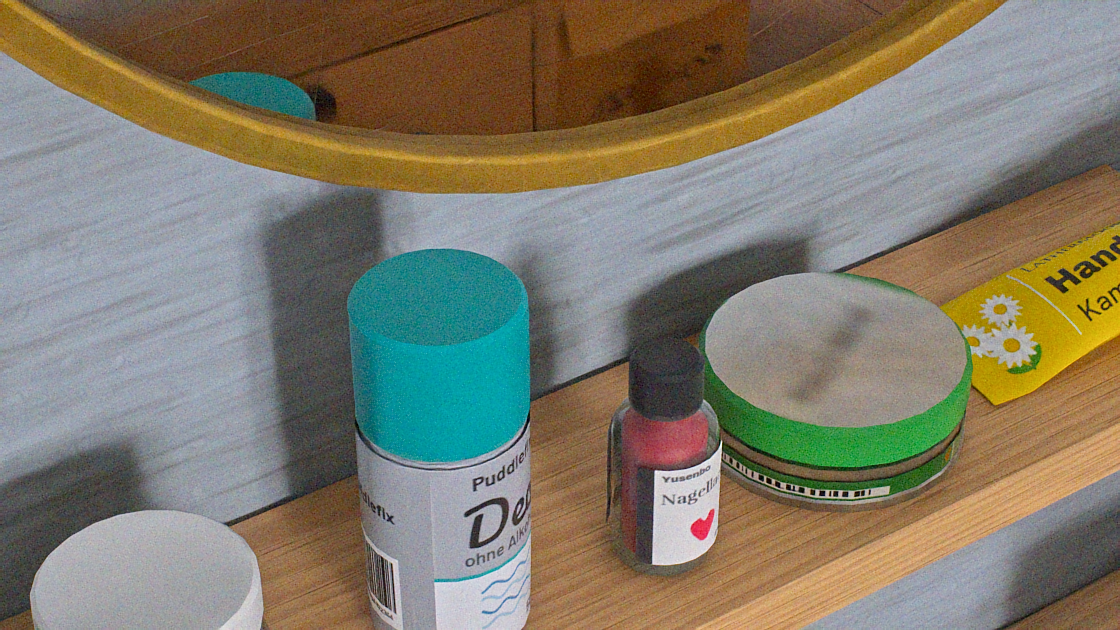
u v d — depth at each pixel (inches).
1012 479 27.09
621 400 28.28
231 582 22.60
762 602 25.41
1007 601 37.28
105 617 22.21
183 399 25.22
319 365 26.12
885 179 30.23
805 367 26.84
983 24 29.81
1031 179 32.04
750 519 26.47
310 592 25.50
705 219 28.61
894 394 26.42
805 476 26.38
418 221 25.90
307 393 26.23
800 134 28.84
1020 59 30.60
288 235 24.92
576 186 27.05
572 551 26.04
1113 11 31.23
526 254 27.13
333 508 26.65
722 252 29.10
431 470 22.93
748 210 28.99
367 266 25.80
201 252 24.36
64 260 23.41
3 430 24.03
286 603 25.36
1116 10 31.25
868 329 27.44
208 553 22.95
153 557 22.90
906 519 26.46
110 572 22.73
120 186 23.35
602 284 28.13
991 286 29.67
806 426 25.99
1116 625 37.50
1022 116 31.23
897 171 30.29
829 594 26.02
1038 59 30.81
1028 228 31.32
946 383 26.58
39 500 24.77
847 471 26.25
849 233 30.35
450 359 22.12
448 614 24.03
